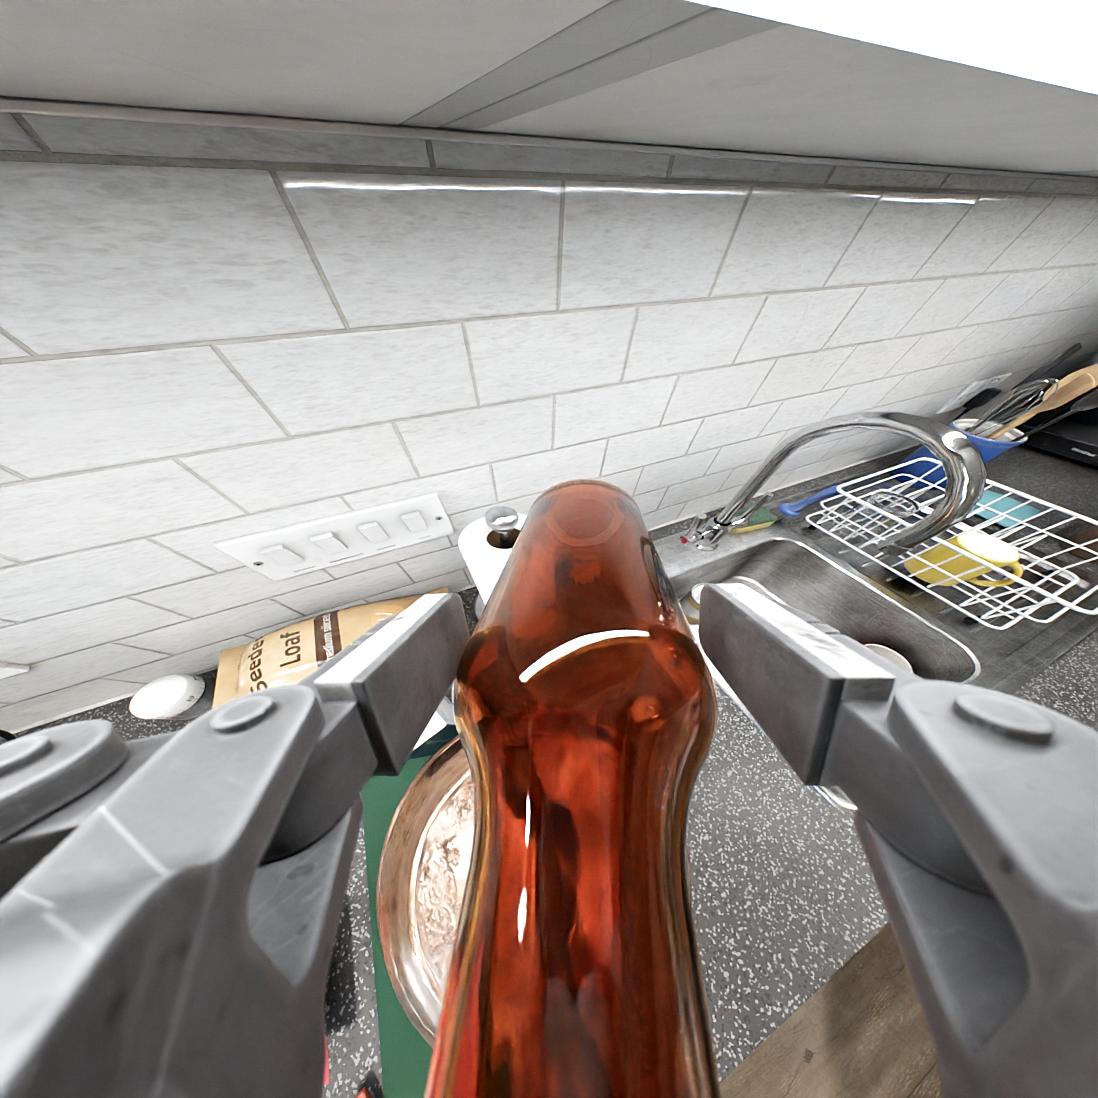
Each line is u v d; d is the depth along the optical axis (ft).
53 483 0.702
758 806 1.193
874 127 0.484
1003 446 2.138
